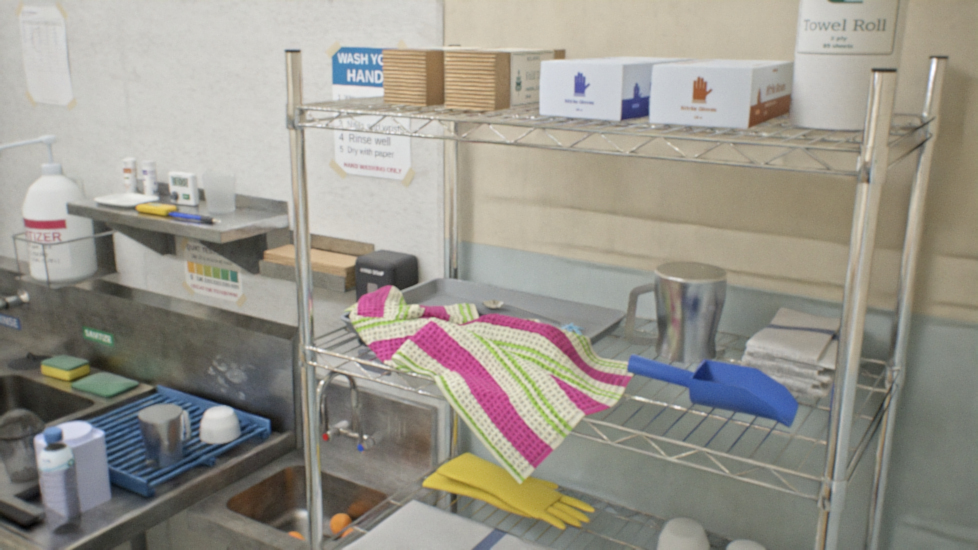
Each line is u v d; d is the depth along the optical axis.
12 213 2.635
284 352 2.112
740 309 1.535
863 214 0.956
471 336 1.343
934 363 1.391
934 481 1.431
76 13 2.283
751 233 1.496
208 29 2.051
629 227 1.610
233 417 2.109
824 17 1.084
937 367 1.390
